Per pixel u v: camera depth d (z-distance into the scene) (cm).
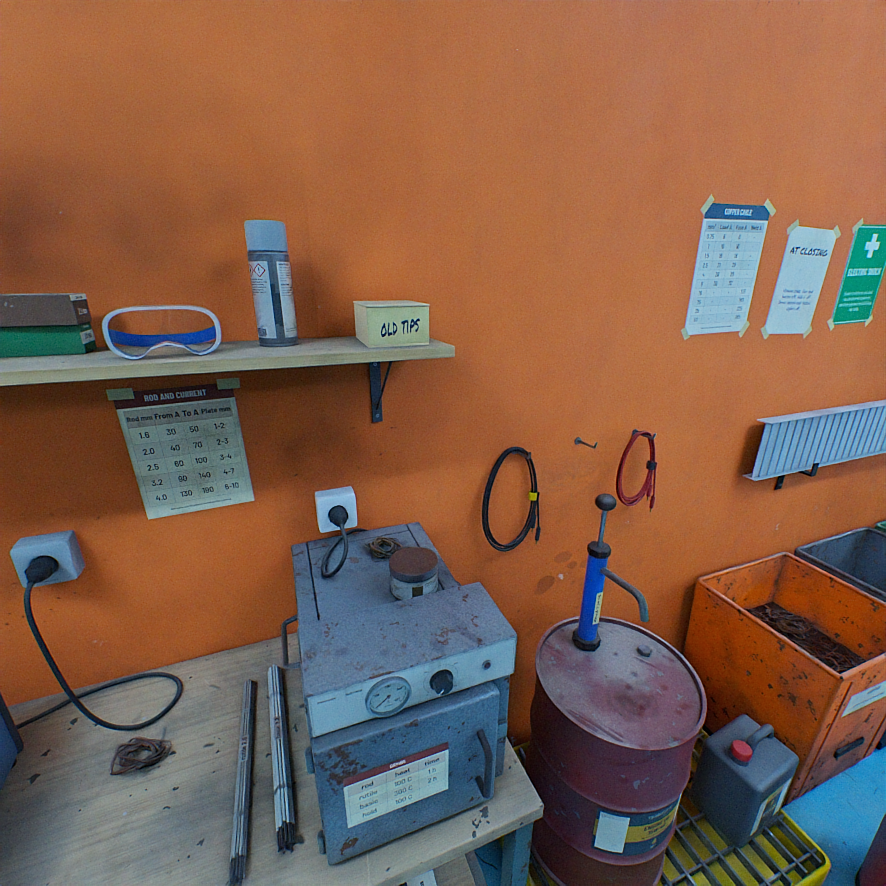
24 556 80.1
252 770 78.9
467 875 103.4
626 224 107.9
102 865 66.1
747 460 154.6
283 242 74.4
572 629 125.7
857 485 186.9
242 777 75.9
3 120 65.3
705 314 126.0
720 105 106.8
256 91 74.6
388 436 103.2
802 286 136.5
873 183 133.6
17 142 66.5
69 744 83.2
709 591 155.8
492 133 90.2
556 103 92.9
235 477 93.6
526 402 114.0
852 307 148.3
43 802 74.0
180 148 73.5
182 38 69.3
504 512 123.0
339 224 85.5
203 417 87.7
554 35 88.5
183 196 75.6
